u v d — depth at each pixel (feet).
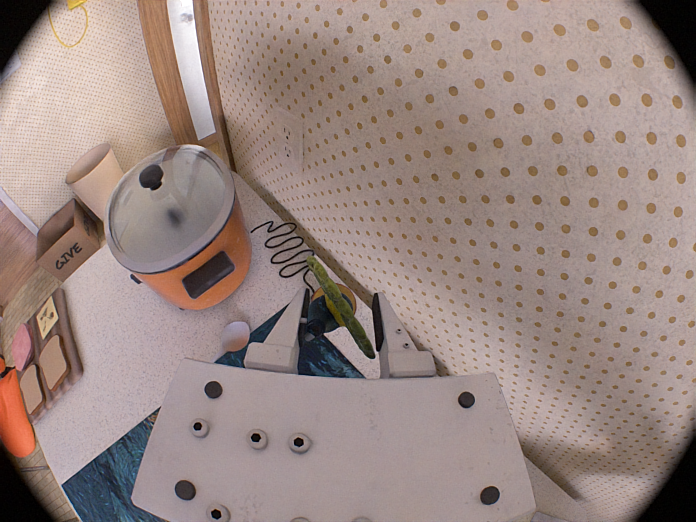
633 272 0.390
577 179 0.436
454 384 0.258
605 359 0.554
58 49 1.293
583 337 0.614
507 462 0.171
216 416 0.204
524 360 0.915
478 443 0.195
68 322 1.153
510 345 0.944
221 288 1.333
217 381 0.237
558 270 0.607
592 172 0.393
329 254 1.835
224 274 1.086
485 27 0.373
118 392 1.071
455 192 0.770
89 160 3.294
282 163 1.544
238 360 1.336
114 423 0.961
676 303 0.275
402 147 0.820
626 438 0.498
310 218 1.717
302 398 0.237
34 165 2.210
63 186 3.113
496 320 0.941
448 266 0.999
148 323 1.339
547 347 0.775
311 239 1.923
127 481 0.781
